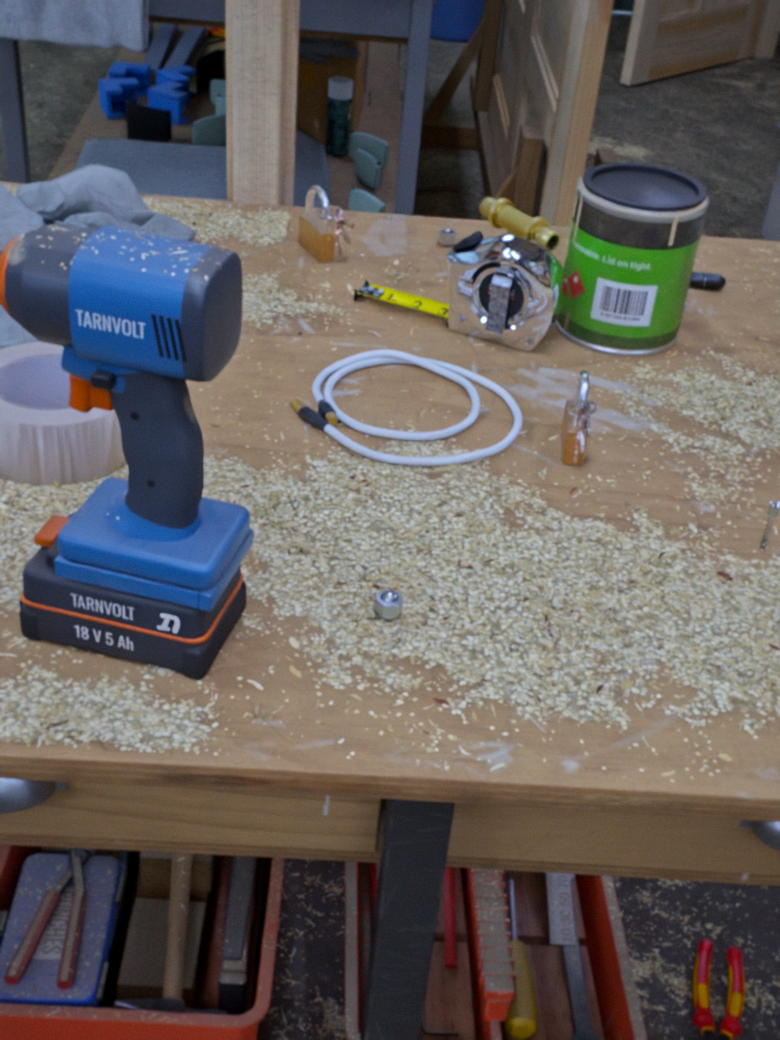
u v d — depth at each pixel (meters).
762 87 5.018
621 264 1.099
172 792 0.879
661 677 0.799
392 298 1.188
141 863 1.303
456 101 4.609
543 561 0.885
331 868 1.483
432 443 1.002
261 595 0.832
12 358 0.954
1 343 1.033
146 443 0.705
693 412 1.070
